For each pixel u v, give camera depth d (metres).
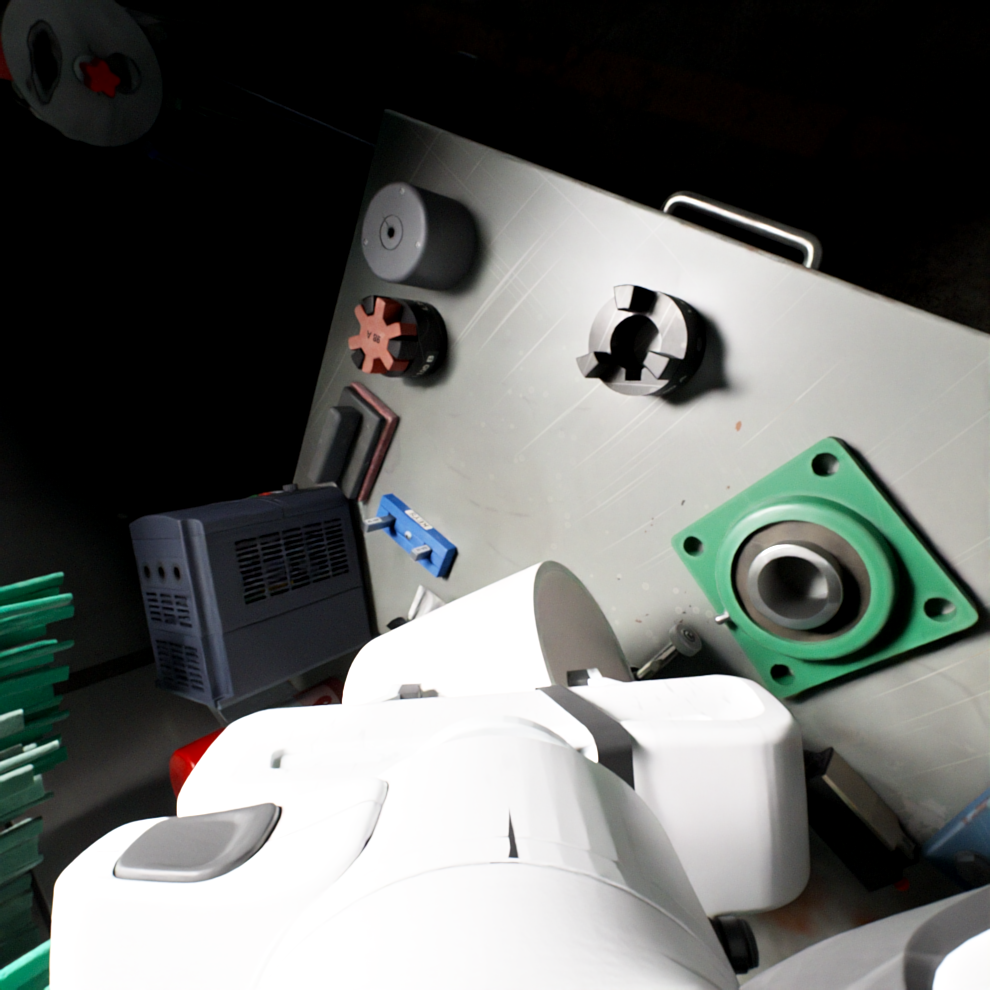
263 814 0.125
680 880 0.109
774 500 0.339
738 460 0.370
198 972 0.104
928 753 0.332
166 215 2.509
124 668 0.706
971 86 0.944
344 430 0.539
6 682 0.437
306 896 0.099
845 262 1.076
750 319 0.354
